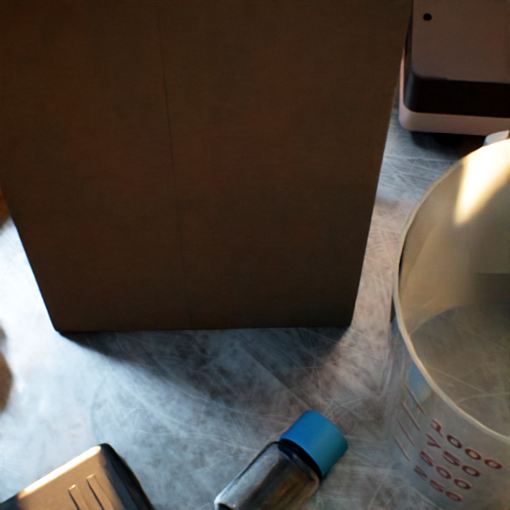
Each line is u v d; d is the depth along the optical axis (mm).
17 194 476
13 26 381
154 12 385
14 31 384
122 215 501
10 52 393
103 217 501
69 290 564
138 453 589
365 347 608
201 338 610
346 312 594
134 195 487
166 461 587
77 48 399
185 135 450
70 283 557
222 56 407
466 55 596
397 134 652
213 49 404
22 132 436
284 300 579
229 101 431
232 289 567
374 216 634
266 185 483
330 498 580
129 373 603
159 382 602
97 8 381
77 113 431
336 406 597
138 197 489
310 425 567
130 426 593
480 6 607
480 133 634
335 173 472
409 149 648
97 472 569
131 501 563
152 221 507
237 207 499
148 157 463
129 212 499
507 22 603
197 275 554
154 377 602
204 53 406
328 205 496
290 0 380
